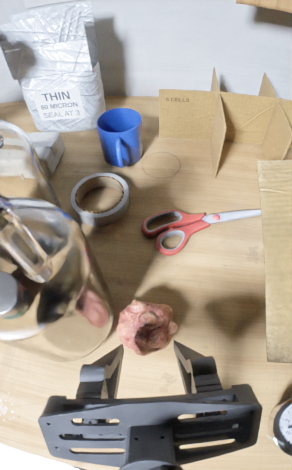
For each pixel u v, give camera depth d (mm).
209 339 332
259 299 354
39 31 365
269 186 289
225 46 487
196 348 327
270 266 244
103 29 486
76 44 389
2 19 463
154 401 151
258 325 336
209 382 179
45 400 301
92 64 482
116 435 172
